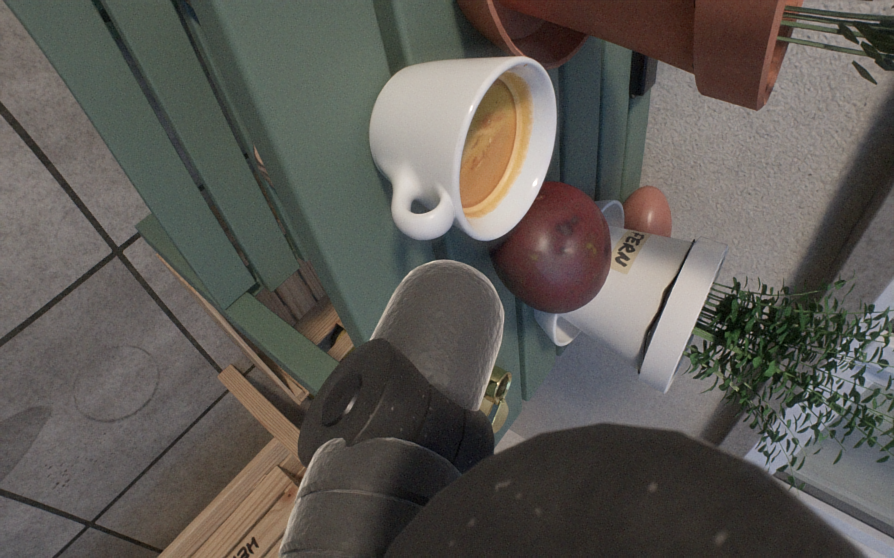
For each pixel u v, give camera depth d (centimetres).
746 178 43.1
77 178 64.4
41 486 74.9
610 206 38.8
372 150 16.9
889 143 32.2
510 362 38.1
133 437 88.1
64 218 64.8
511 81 16.3
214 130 46.4
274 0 12.1
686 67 15.4
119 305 77.3
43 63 55.3
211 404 102.7
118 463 86.9
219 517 86.4
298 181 15.4
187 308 89.4
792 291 47.1
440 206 14.2
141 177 42.0
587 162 35.3
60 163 61.6
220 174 49.0
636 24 14.5
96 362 76.9
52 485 76.5
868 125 32.5
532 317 38.1
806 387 27.1
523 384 44.8
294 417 128.1
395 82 15.9
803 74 33.5
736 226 47.4
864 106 31.9
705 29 12.0
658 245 33.2
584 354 83.9
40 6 30.4
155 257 80.1
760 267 48.3
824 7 29.7
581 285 22.8
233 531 85.5
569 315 37.2
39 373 68.9
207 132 45.9
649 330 31.2
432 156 14.3
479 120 16.0
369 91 16.3
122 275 76.0
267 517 86.7
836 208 38.3
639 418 85.7
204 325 94.2
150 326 83.9
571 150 32.1
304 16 13.0
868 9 28.2
